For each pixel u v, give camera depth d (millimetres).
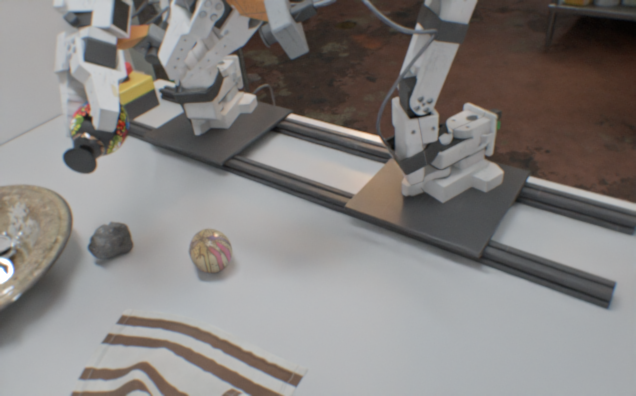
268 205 653
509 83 2791
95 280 575
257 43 3631
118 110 460
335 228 605
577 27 3306
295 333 491
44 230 570
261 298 530
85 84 465
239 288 544
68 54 473
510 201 573
